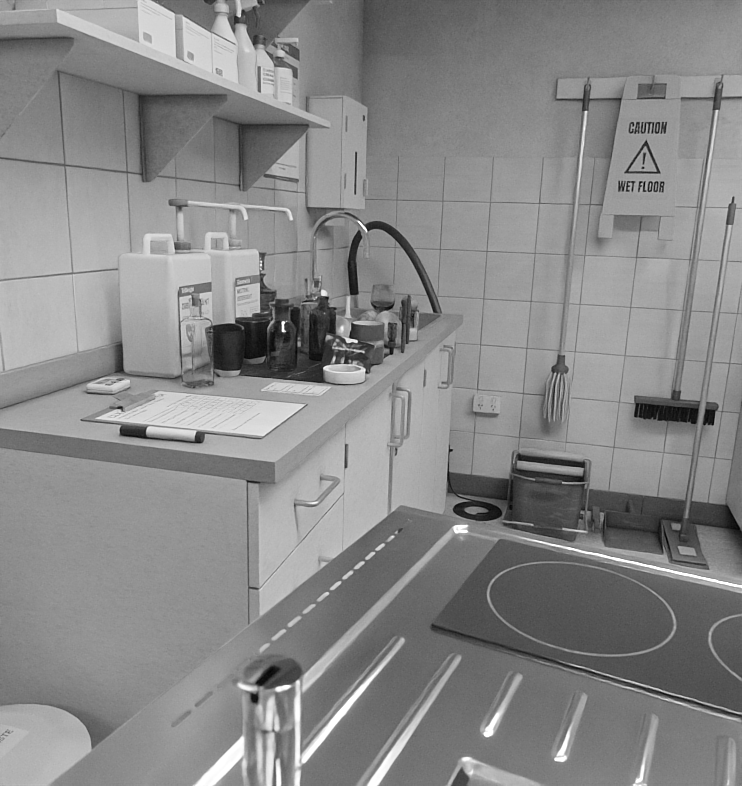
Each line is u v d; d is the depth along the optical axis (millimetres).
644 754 544
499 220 3078
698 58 2746
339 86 2831
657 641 690
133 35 1168
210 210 1938
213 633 1129
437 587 788
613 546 2896
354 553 846
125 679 1200
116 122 1517
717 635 704
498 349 3206
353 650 668
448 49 2977
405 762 533
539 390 3198
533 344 3159
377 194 3192
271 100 1670
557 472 2870
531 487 2863
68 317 1430
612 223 2862
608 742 560
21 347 1315
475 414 3304
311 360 1753
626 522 3055
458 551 875
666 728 577
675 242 2914
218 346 1518
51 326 1386
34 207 1313
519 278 3111
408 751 544
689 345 2988
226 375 1553
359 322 1767
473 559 856
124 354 1532
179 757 521
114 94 1502
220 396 1377
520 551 870
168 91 1520
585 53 2845
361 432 1565
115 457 1102
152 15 1197
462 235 3134
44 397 1343
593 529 3015
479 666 650
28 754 1047
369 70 3080
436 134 3066
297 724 460
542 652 667
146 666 1181
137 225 1624
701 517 3126
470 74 2976
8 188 1249
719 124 2777
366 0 3019
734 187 2813
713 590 791
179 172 1771
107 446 1102
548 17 2851
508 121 2978
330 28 2675
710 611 747
